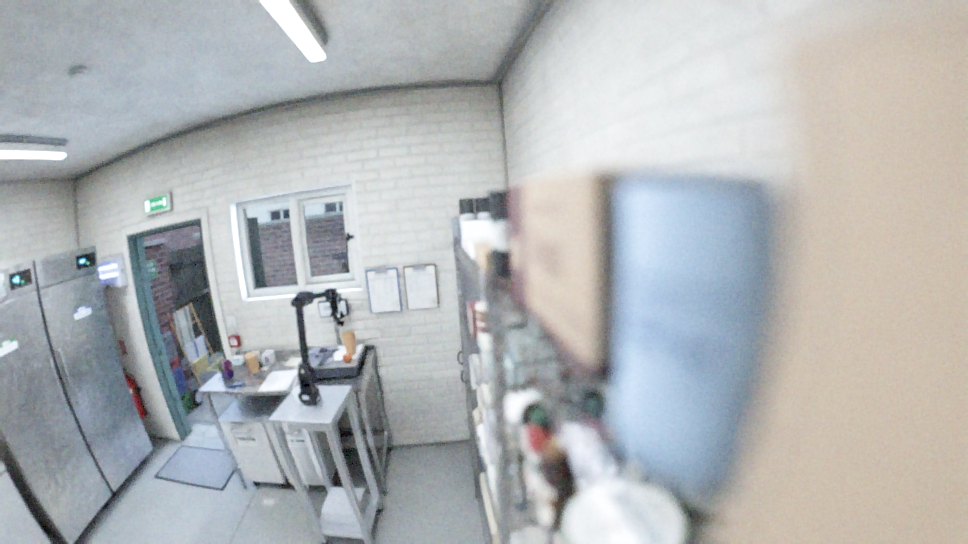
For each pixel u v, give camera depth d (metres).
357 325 2.566
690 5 0.522
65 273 1.410
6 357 0.714
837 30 0.055
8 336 0.761
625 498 0.201
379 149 2.352
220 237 2.295
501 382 0.758
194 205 2.212
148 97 1.273
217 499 1.916
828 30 0.059
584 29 1.018
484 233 1.594
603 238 0.329
